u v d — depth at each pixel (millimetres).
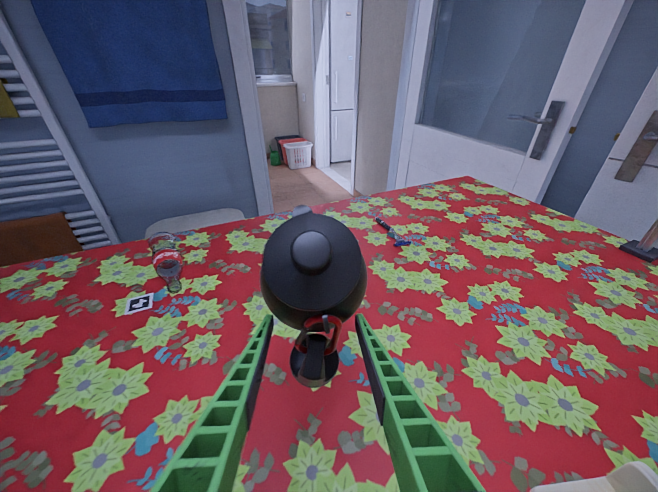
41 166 1009
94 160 1126
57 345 429
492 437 325
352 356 413
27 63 884
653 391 370
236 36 1107
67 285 543
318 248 124
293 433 328
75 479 292
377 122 2255
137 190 1245
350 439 323
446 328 456
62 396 364
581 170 1103
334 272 136
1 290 531
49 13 828
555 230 718
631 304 501
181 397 363
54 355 415
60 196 1079
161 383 379
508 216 782
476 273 574
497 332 450
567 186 1160
